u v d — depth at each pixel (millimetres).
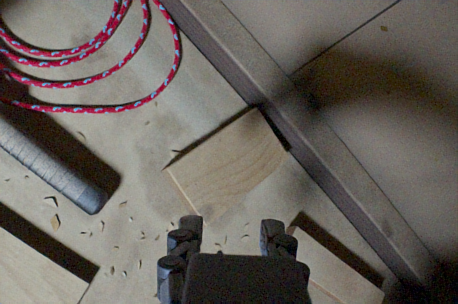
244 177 330
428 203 355
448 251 382
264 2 319
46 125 284
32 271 246
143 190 308
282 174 371
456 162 298
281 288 88
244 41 350
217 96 358
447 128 282
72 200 267
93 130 300
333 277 352
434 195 342
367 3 256
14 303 235
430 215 364
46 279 249
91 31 317
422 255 396
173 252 171
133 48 322
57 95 292
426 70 261
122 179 302
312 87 355
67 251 271
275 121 365
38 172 257
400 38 258
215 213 310
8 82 276
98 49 316
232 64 347
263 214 352
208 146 321
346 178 368
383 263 407
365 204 373
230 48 341
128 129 313
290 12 309
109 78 315
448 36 232
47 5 303
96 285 274
